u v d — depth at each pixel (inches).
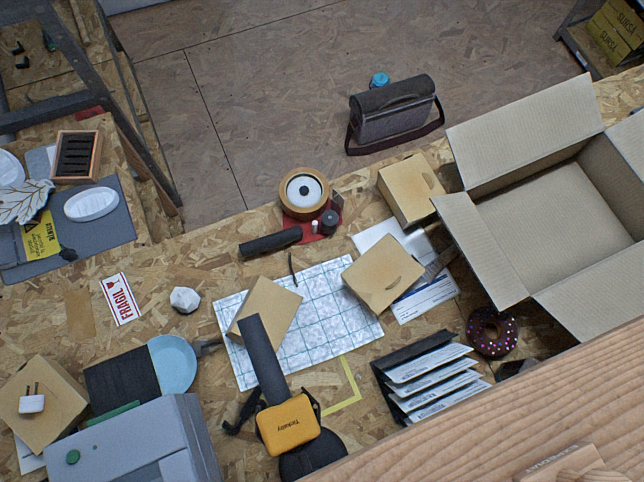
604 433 13.08
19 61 61.61
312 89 83.91
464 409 13.16
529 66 87.45
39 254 41.67
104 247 42.12
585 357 13.79
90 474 24.48
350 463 12.58
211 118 81.06
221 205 75.44
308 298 34.66
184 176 76.99
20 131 58.01
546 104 34.24
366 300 32.23
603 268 31.38
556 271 36.08
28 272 41.07
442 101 84.02
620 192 36.52
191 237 36.14
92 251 41.95
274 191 76.64
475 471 12.62
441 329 34.37
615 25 80.47
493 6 92.26
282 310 31.53
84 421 31.37
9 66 61.28
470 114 83.27
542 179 38.83
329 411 32.12
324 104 82.89
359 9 90.77
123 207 43.52
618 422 13.20
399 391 29.87
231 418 31.76
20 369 29.93
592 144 37.18
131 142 55.61
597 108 35.24
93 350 32.97
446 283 35.59
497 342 32.80
